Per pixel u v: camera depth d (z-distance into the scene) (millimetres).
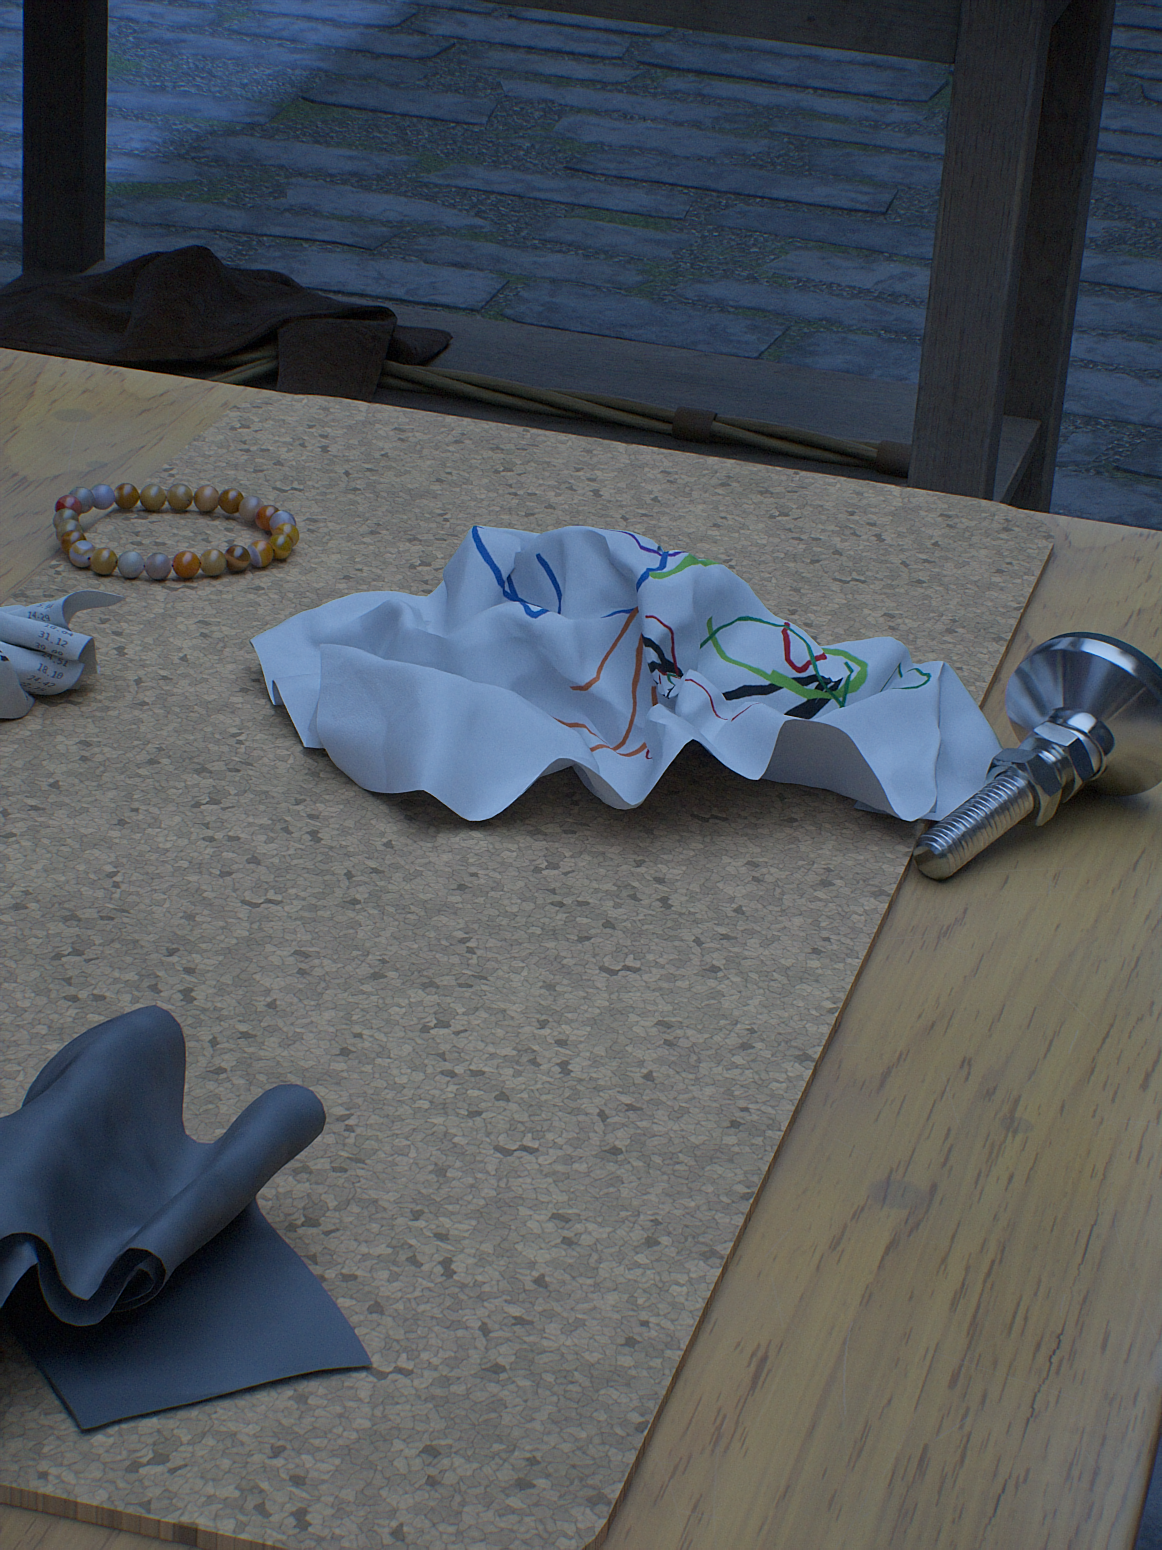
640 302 3833
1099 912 936
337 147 4294
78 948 872
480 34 4829
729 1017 863
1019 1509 703
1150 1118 842
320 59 4654
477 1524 680
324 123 4386
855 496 1186
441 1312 742
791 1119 824
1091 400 3649
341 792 959
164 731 986
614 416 2856
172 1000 852
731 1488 702
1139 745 974
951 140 2498
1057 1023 881
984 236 2517
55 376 1249
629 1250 768
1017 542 1159
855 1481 707
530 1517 683
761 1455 713
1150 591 1140
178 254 2938
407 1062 833
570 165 4284
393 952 881
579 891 917
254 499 1122
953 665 1065
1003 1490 708
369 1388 717
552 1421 711
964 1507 702
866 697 996
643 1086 831
